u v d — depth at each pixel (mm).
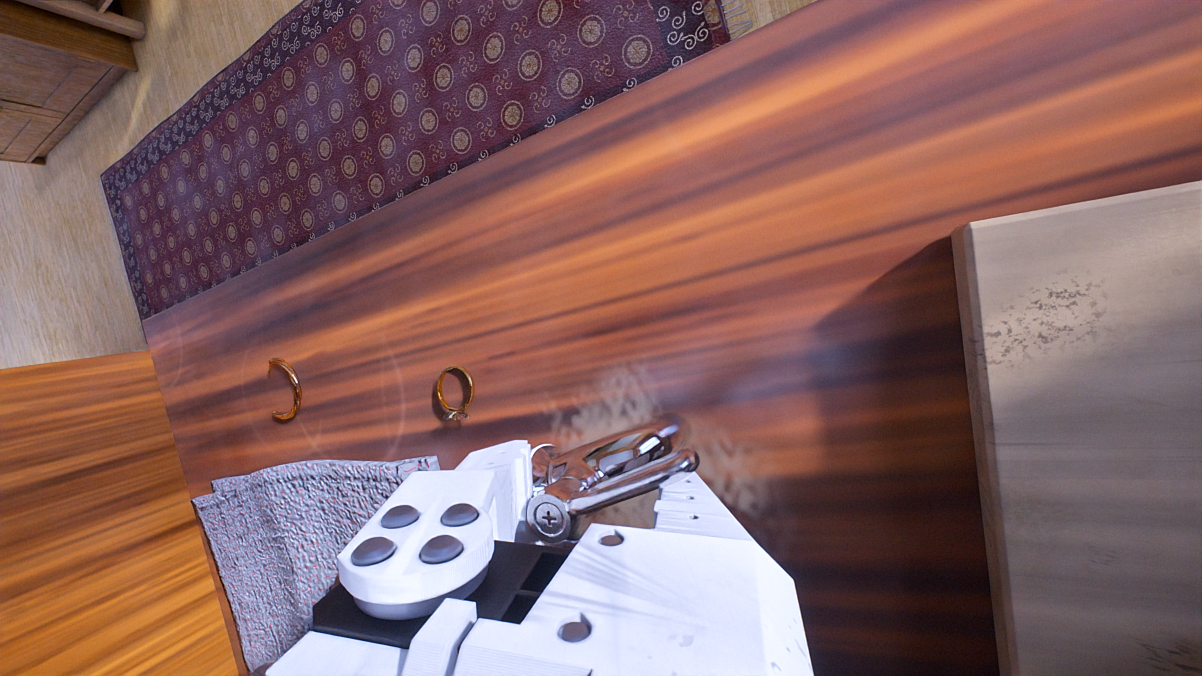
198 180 1841
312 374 255
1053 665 117
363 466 229
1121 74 110
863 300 139
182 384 316
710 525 96
